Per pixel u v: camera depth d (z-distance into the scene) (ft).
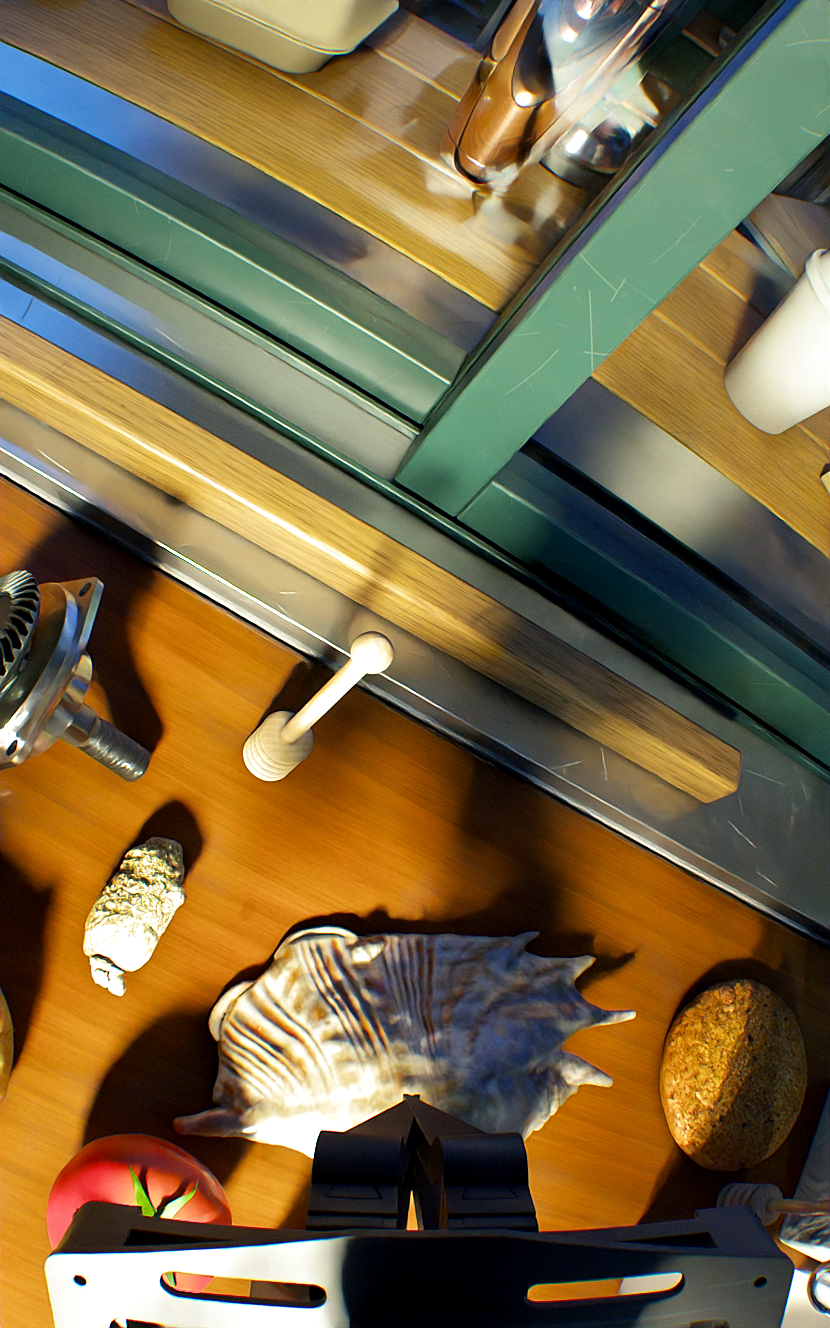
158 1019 0.957
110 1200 0.729
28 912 0.937
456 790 1.257
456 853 1.218
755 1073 1.230
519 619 1.271
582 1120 1.136
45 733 0.888
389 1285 0.470
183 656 1.150
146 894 0.943
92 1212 0.523
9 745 0.824
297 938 1.057
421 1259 0.471
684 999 1.289
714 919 1.375
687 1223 0.541
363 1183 0.596
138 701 1.099
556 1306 0.475
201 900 1.038
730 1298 0.477
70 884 0.973
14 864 0.951
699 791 1.369
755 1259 0.479
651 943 1.302
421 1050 0.945
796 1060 1.285
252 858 1.088
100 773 1.041
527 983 1.125
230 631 1.195
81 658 0.854
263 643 1.210
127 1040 0.931
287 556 1.209
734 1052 1.232
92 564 1.139
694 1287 0.477
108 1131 0.877
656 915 1.327
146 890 0.946
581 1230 0.541
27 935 0.927
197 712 1.130
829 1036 1.393
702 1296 0.477
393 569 1.206
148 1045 0.939
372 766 1.213
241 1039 0.960
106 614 1.122
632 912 1.309
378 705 1.254
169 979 0.982
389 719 1.253
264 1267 0.467
